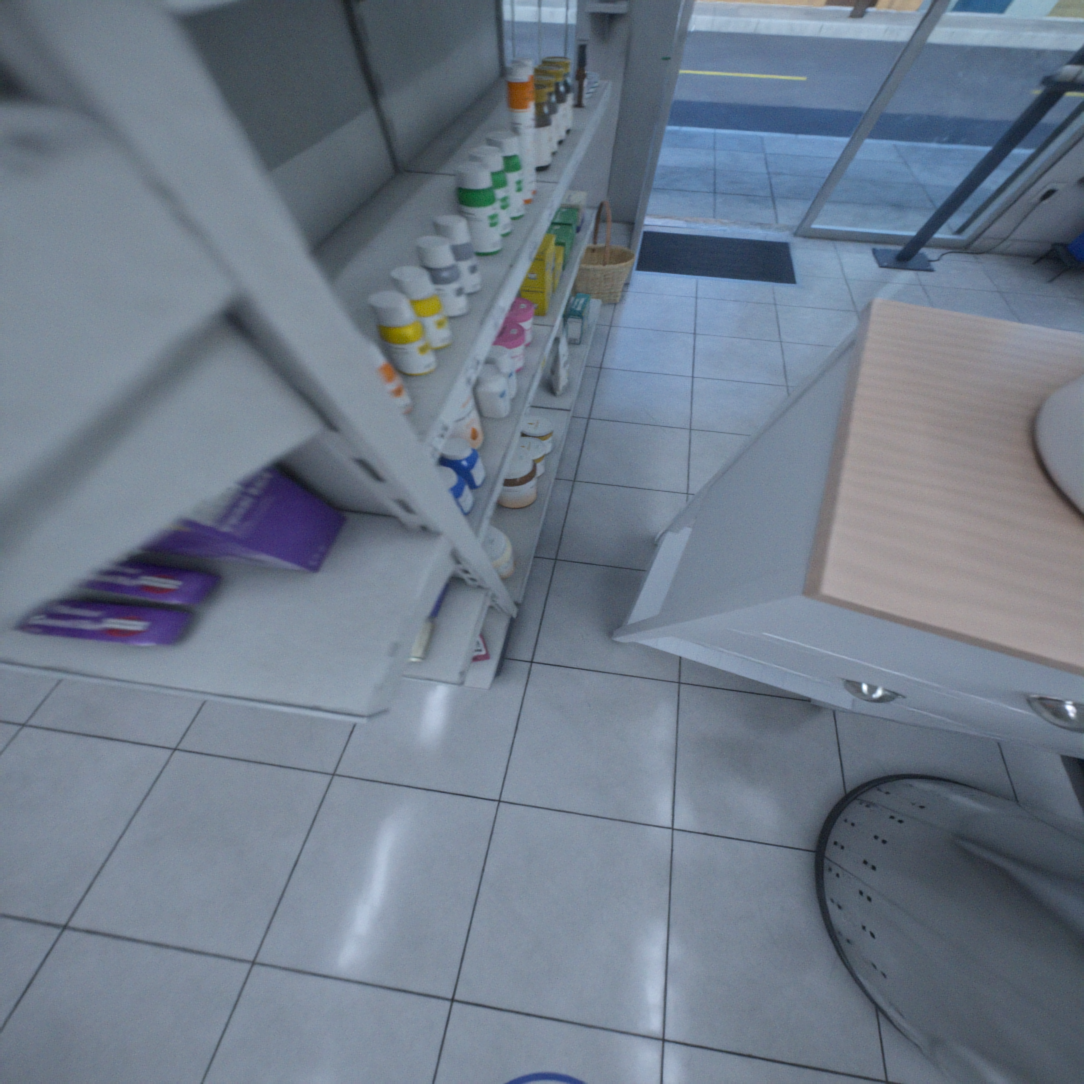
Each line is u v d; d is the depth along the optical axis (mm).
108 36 63
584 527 1143
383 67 552
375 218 546
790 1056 634
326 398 135
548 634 980
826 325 1687
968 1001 481
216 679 234
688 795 813
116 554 90
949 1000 500
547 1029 645
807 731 878
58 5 57
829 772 838
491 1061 626
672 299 1771
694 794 814
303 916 709
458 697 902
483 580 472
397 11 556
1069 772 845
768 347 1600
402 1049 631
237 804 792
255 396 117
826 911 713
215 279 89
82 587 248
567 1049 634
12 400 62
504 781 820
